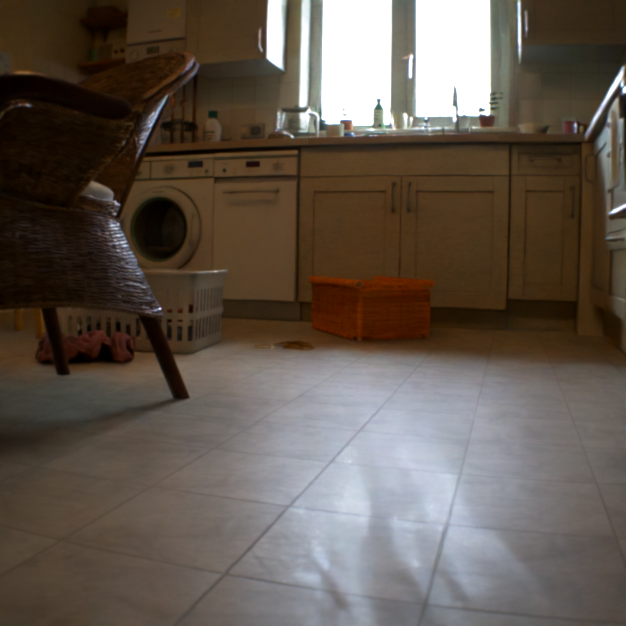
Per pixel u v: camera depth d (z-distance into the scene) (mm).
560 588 602
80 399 1407
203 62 3596
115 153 1192
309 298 3235
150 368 1834
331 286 2775
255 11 3501
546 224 2925
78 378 1649
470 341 2597
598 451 1070
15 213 1053
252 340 2516
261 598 588
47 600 558
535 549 694
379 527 763
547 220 2923
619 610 552
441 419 1305
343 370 1876
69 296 1165
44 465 947
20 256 1068
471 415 1340
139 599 575
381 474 961
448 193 3025
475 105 3580
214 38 3578
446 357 2156
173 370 1429
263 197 3238
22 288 1073
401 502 846
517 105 3442
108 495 840
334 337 2662
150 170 3427
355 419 1299
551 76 3381
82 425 1190
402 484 917
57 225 1146
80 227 1199
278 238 3228
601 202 2568
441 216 3041
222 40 3565
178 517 778
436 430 1219
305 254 3228
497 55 3649
